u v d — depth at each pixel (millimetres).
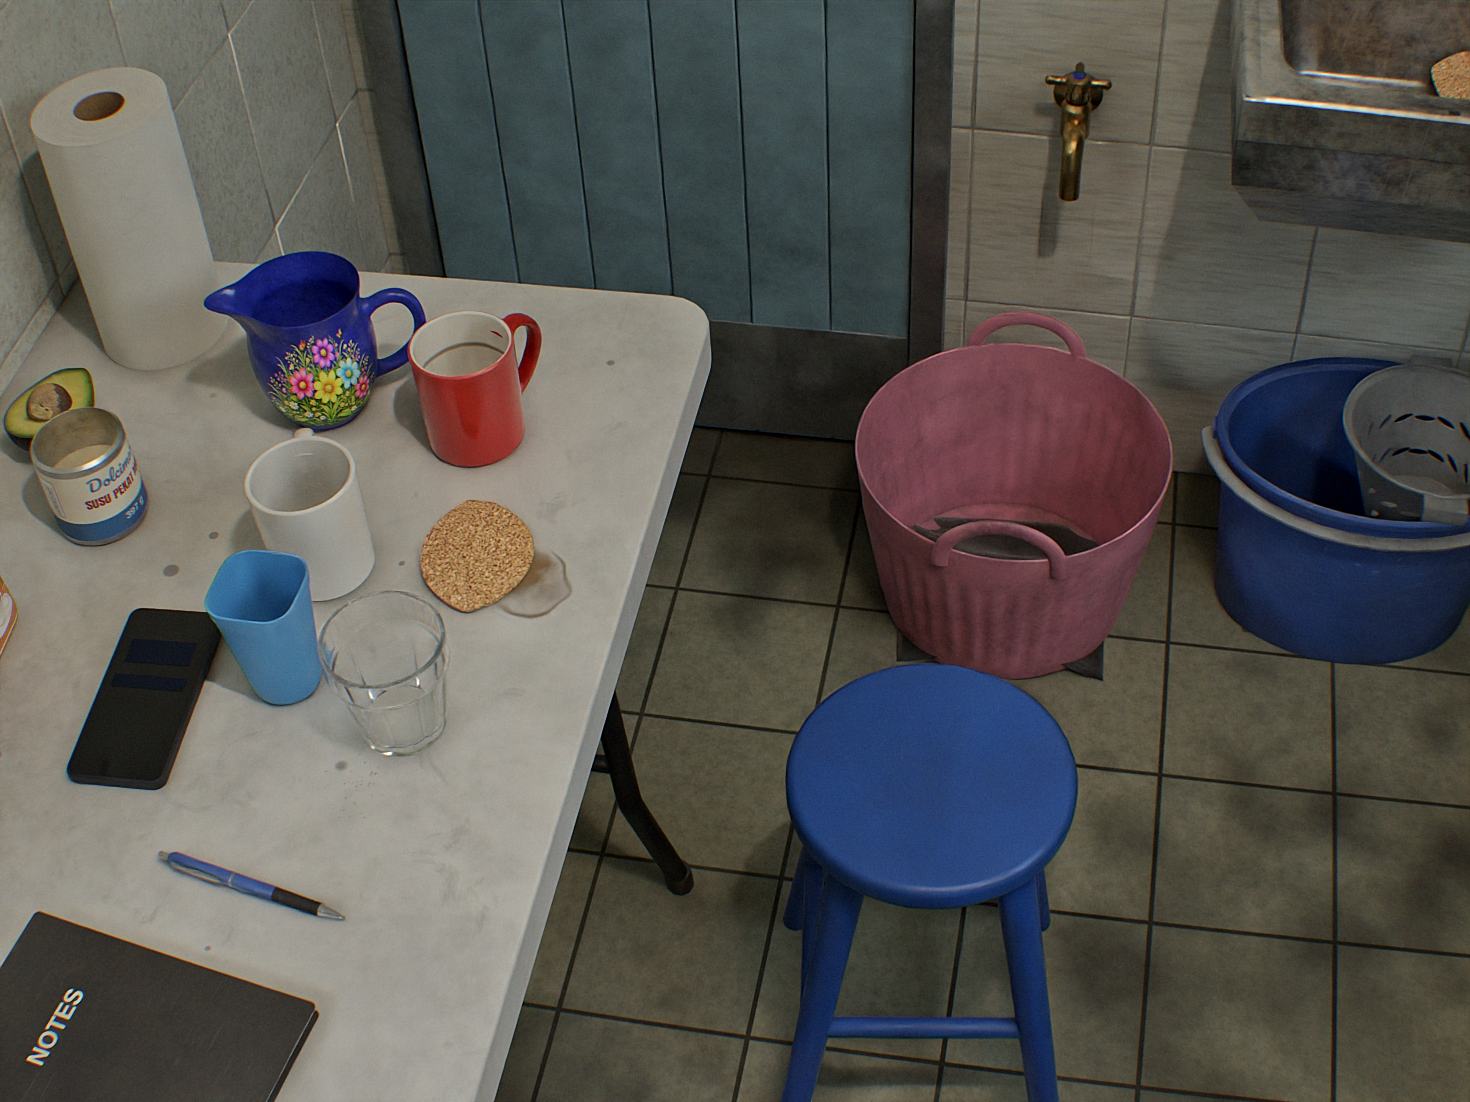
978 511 2454
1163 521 2441
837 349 2430
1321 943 2006
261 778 1284
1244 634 2307
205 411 1542
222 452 1508
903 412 2323
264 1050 1127
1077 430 2356
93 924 1206
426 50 2206
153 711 1315
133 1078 1115
